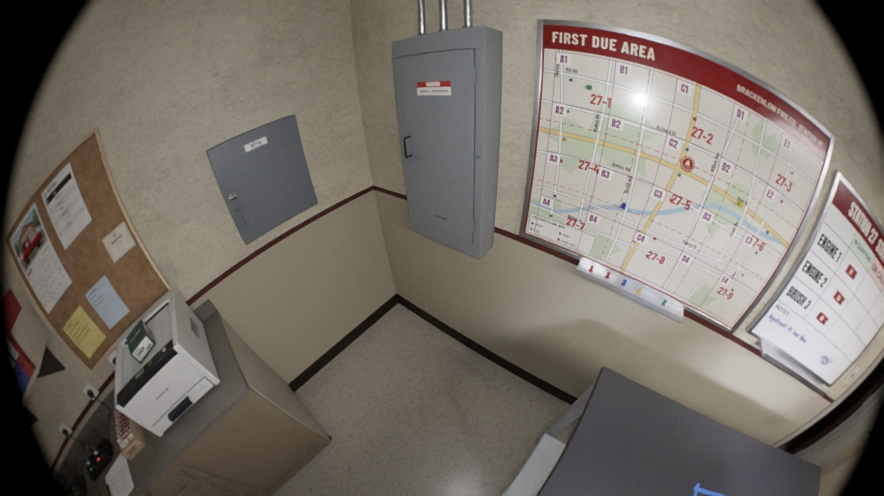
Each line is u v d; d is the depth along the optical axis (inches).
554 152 28.90
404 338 73.44
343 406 56.95
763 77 7.07
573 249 34.74
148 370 14.90
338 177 49.40
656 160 21.20
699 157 17.45
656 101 17.67
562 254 36.97
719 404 26.68
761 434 18.91
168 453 14.31
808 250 9.48
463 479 44.06
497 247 44.67
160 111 16.04
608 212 28.49
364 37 34.14
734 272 19.30
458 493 41.59
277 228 42.47
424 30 26.59
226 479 23.66
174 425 17.90
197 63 17.17
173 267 26.60
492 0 20.69
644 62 15.97
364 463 46.22
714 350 25.18
